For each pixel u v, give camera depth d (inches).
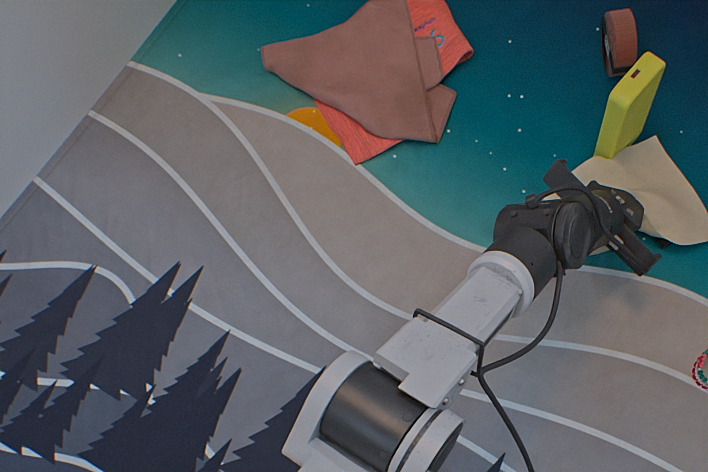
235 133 33.55
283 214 32.65
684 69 34.00
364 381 17.36
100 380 31.05
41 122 31.97
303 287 31.88
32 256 32.32
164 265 32.17
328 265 32.09
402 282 31.88
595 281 31.78
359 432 17.08
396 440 16.90
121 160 33.31
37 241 32.48
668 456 30.05
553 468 29.99
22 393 30.97
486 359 31.06
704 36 34.37
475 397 30.70
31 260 32.28
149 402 30.82
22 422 30.69
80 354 31.32
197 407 30.75
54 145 33.15
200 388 30.93
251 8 34.99
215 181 33.03
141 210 32.76
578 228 23.43
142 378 31.05
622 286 31.72
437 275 31.94
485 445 30.24
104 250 32.35
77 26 31.19
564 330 31.31
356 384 17.26
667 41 34.34
